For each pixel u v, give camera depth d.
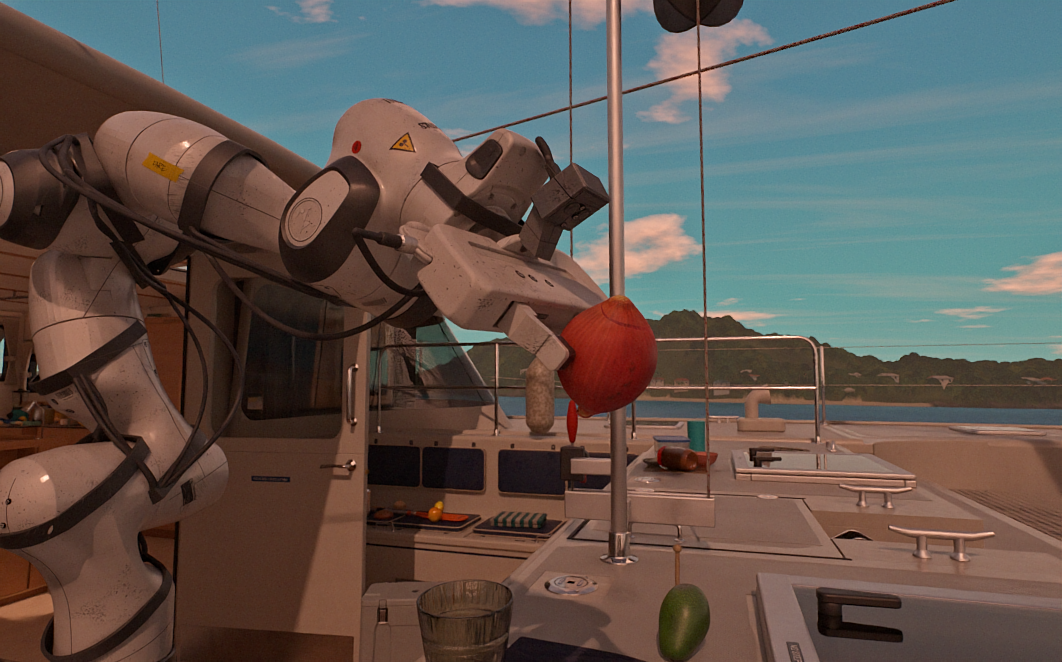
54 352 0.659
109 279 0.702
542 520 3.319
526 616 0.865
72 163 0.627
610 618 0.857
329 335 0.550
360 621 2.468
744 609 0.889
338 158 0.506
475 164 0.443
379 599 2.470
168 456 0.694
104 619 0.626
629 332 0.384
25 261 3.551
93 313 0.679
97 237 0.659
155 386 0.712
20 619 3.224
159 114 0.620
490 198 0.458
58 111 1.580
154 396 0.704
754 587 0.985
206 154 0.579
